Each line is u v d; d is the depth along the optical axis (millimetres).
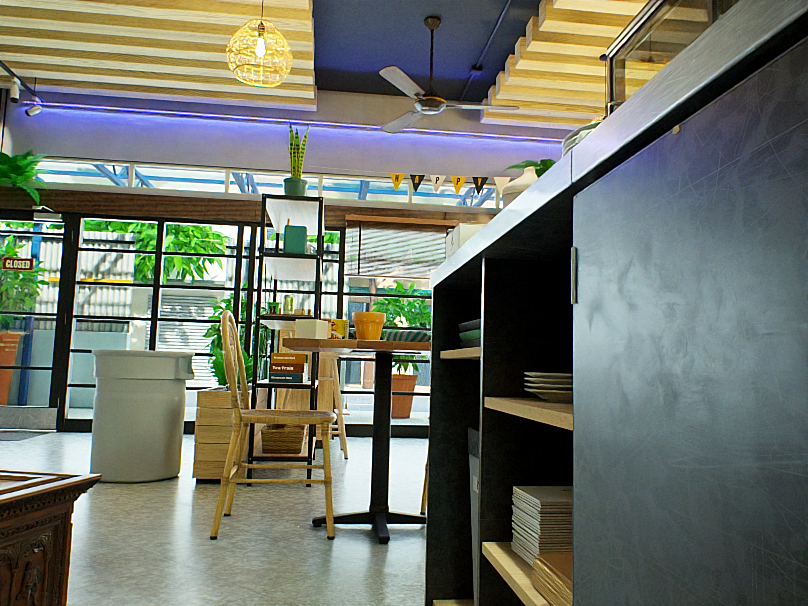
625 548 544
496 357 1155
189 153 6025
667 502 480
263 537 2437
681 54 479
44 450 4517
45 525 1258
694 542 443
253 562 2129
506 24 4949
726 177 424
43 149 5874
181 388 3660
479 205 7763
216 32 4579
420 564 2160
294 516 2785
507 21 4906
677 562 464
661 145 511
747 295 398
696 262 455
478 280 1473
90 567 2029
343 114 6234
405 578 2013
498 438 1140
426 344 2352
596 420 613
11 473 1343
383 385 2679
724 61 425
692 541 446
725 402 415
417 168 6267
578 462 652
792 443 354
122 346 8517
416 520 2656
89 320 8520
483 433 1138
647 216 529
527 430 1148
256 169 6108
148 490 3246
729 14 422
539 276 1179
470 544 1581
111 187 5911
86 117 5947
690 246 464
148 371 3475
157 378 3499
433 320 1625
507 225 941
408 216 6157
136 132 5987
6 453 4328
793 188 362
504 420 1145
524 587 890
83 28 4550
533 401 1018
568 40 4579
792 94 366
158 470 3492
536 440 1148
